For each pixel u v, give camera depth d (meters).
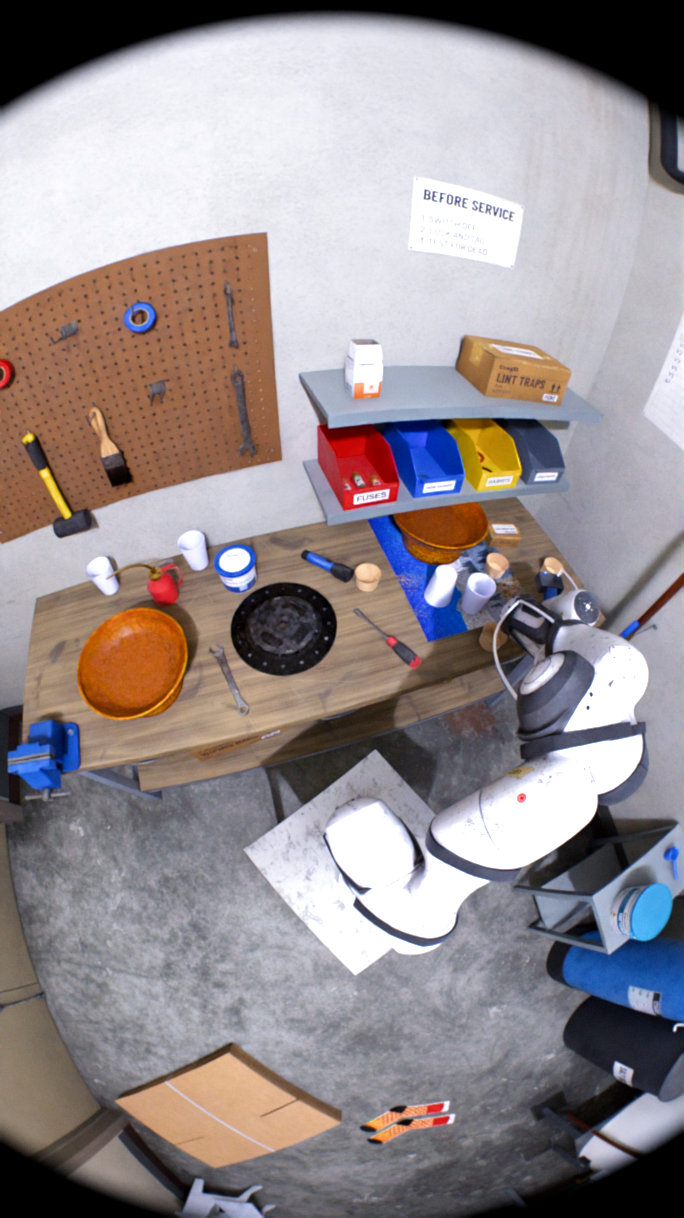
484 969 1.142
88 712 0.877
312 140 0.292
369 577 1.113
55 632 1.002
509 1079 0.731
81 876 1.306
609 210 0.386
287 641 0.980
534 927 1.192
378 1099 0.743
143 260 0.436
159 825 1.489
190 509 1.038
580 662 0.367
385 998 1.094
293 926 1.285
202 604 1.062
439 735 1.753
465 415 0.737
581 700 0.348
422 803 0.821
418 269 0.608
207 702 0.910
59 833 1.403
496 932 1.239
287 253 0.529
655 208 0.296
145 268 0.453
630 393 0.838
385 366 0.825
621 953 0.767
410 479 0.923
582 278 0.617
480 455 1.058
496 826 0.338
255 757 1.451
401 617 1.049
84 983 0.989
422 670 0.966
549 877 1.357
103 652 0.875
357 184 0.404
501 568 1.141
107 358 0.584
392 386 0.753
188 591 1.085
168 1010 0.993
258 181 0.365
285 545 1.182
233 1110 0.619
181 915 1.274
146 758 0.847
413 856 0.446
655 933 0.610
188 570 1.127
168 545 1.121
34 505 0.791
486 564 1.116
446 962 1.179
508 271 0.617
